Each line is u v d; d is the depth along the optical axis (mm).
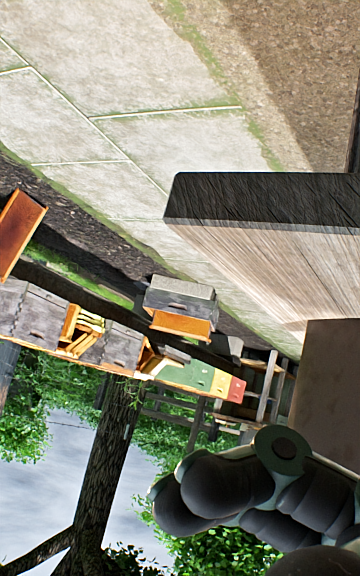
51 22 1334
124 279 4039
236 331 5292
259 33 1197
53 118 1869
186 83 1476
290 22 1134
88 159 2153
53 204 2839
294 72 1304
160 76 1473
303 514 92
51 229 3321
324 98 1375
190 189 303
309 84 1335
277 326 4536
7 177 2594
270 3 1092
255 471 91
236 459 92
